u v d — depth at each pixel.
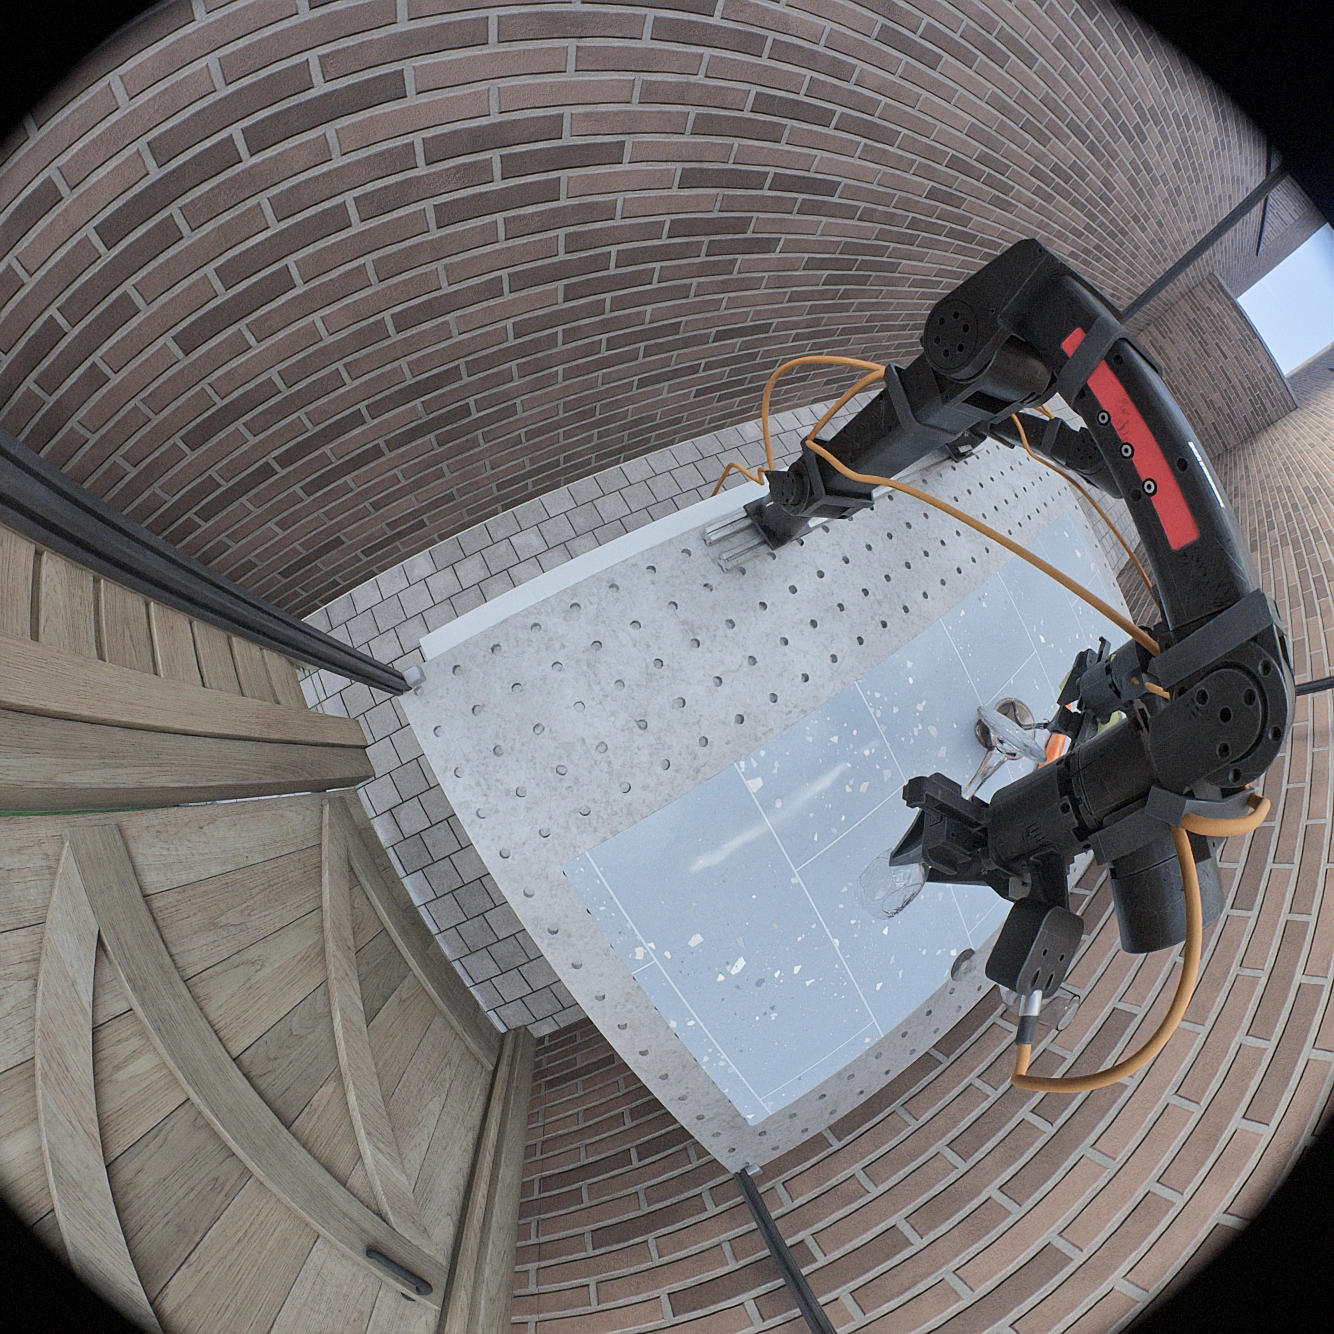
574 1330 0.175
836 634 0.576
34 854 0.190
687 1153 0.540
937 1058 0.491
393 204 0.389
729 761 0.529
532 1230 0.409
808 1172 0.400
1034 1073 0.336
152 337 0.312
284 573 1.045
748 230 0.710
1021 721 0.556
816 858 0.520
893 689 0.573
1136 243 0.719
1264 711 0.063
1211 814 0.084
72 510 0.077
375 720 1.281
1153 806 0.110
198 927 0.416
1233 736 0.074
